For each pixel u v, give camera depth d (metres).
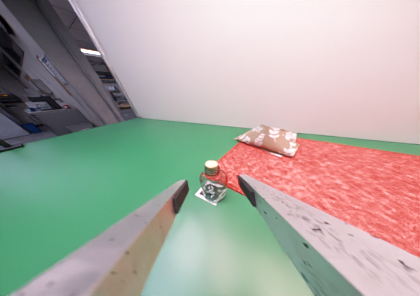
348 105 0.295
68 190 0.216
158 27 0.396
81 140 0.476
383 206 0.147
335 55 0.255
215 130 0.478
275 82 0.337
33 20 1.066
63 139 0.505
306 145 0.305
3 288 0.106
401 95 0.247
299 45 0.271
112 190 0.208
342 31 0.232
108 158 0.319
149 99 0.672
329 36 0.243
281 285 0.097
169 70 0.483
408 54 0.214
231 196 0.180
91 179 0.241
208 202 0.173
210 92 0.457
